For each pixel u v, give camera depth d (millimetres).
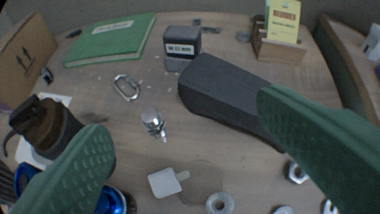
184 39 224
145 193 194
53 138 106
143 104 260
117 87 269
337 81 313
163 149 224
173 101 262
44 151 103
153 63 305
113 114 253
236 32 349
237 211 181
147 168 211
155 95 268
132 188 197
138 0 383
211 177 205
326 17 316
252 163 212
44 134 97
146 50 325
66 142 118
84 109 259
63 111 124
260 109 69
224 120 212
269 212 177
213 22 370
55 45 367
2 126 239
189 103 220
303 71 292
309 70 294
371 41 220
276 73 288
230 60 303
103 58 308
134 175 206
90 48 314
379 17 254
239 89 190
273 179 199
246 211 181
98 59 309
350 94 264
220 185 199
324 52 361
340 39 270
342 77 292
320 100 258
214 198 183
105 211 127
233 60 303
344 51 262
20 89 250
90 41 329
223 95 187
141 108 257
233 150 222
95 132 56
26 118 92
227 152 221
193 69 206
